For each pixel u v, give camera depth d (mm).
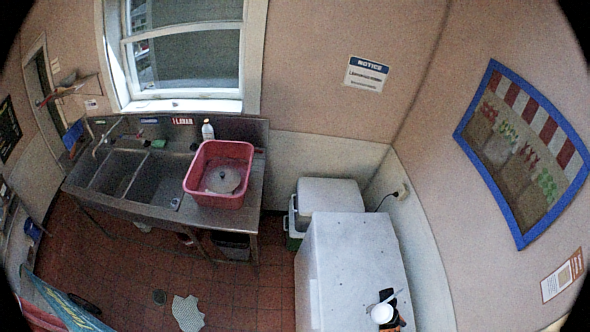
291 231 1464
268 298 1358
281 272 1541
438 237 758
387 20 711
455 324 448
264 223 1864
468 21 474
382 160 1420
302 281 1147
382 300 697
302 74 952
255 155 1222
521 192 329
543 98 199
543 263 157
